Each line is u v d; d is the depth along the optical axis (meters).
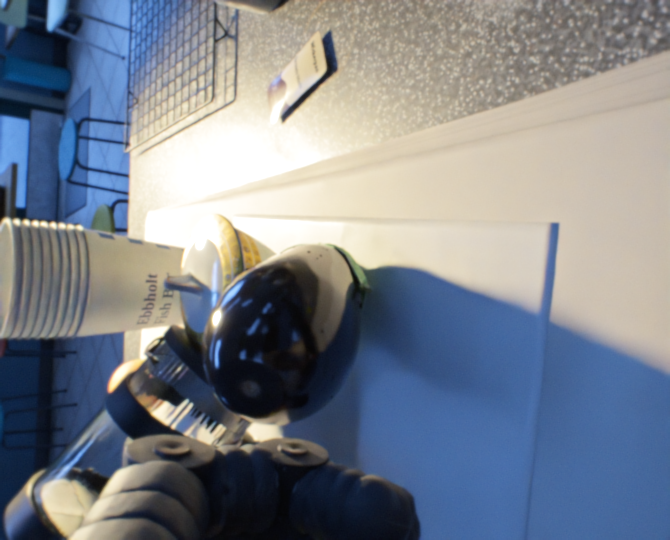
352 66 0.460
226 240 0.414
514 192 0.327
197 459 0.077
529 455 0.310
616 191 0.282
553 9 0.323
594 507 0.282
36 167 4.751
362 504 0.077
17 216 4.641
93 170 2.847
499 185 0.335
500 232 0.333
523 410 0.315
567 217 0.301
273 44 0.556
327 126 0.481
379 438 0.400
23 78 4.571
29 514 0.421
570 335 0.296
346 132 0.461
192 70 0.700
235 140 0.604
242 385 0.307
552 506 0.299
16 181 2.427
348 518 0.077
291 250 0.380
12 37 4.447
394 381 0.392
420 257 0.380
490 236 0.338
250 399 0.310
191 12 0.677
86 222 4.191
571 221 0.299
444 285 0.363
